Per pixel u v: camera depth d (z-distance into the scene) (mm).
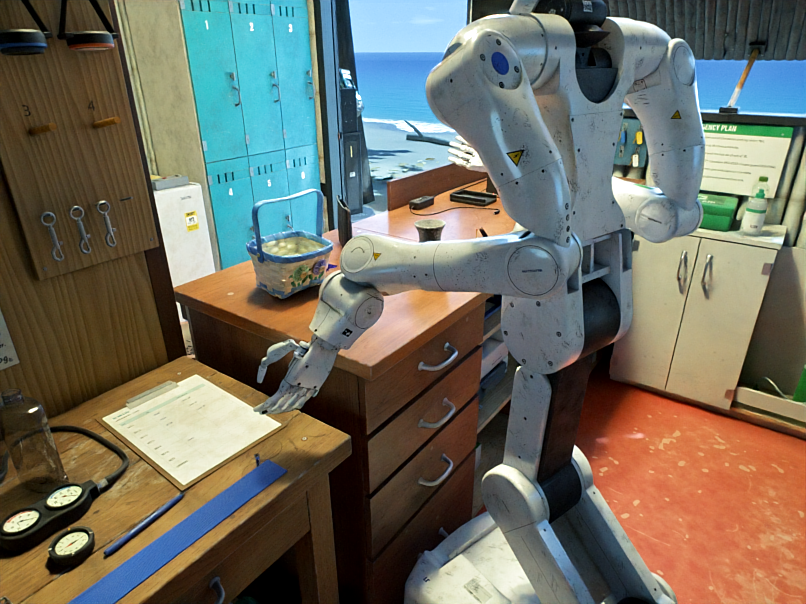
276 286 1265
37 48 855
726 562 1741
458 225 1842
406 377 1192
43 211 988
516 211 713
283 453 994
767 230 2202
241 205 3207
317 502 1072
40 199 979
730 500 1980
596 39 821
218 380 1217
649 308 2428
